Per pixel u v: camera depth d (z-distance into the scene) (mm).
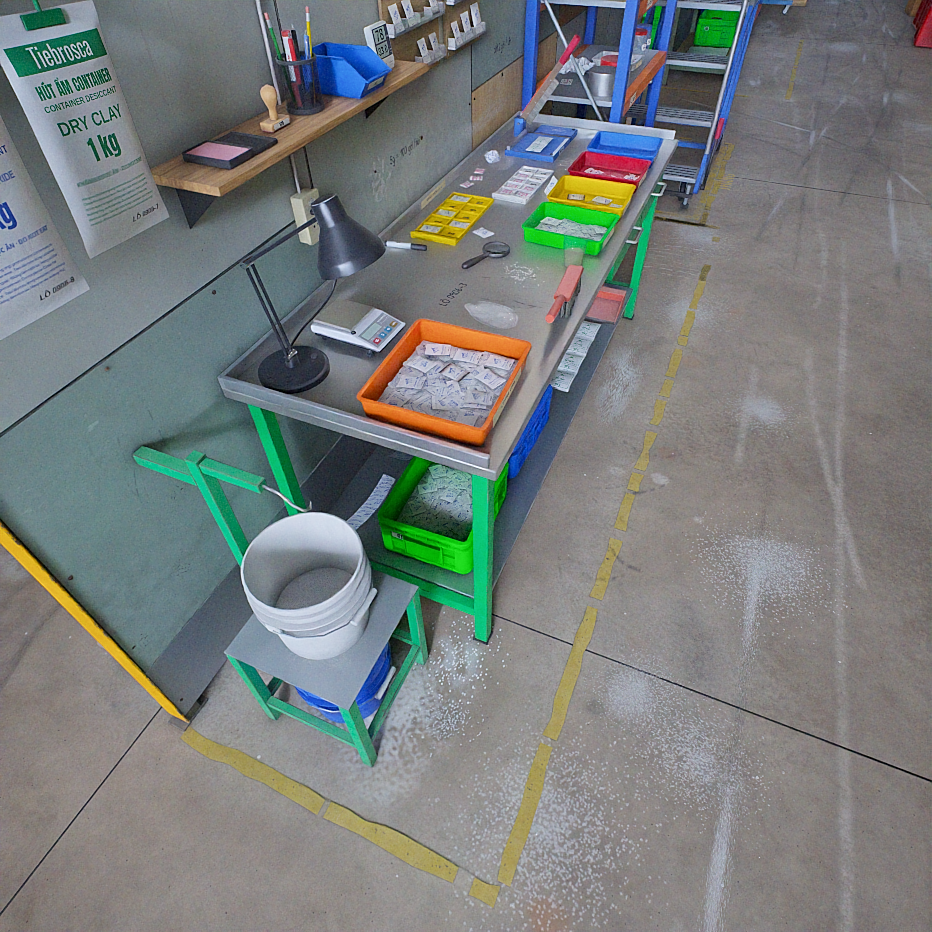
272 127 1201
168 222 1164
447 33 1891
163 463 1220
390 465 2134
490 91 2328
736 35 3195
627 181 2084
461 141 2221
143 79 1036
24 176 750
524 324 1580
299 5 1313
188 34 1090
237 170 1084
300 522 1384
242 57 1213
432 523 1866
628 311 3004
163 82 1072
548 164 2306
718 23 5759
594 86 2588
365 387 1320
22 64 769
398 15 1611
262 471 1672
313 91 1275
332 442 1980
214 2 1120
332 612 1259
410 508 1903
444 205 2065
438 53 1839
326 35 1416
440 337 1506
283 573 1443
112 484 1218
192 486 1433
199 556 1529
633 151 2372
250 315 1449
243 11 1184
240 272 1378
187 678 1626
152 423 1268
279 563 1418
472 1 1978
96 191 896
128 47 997
